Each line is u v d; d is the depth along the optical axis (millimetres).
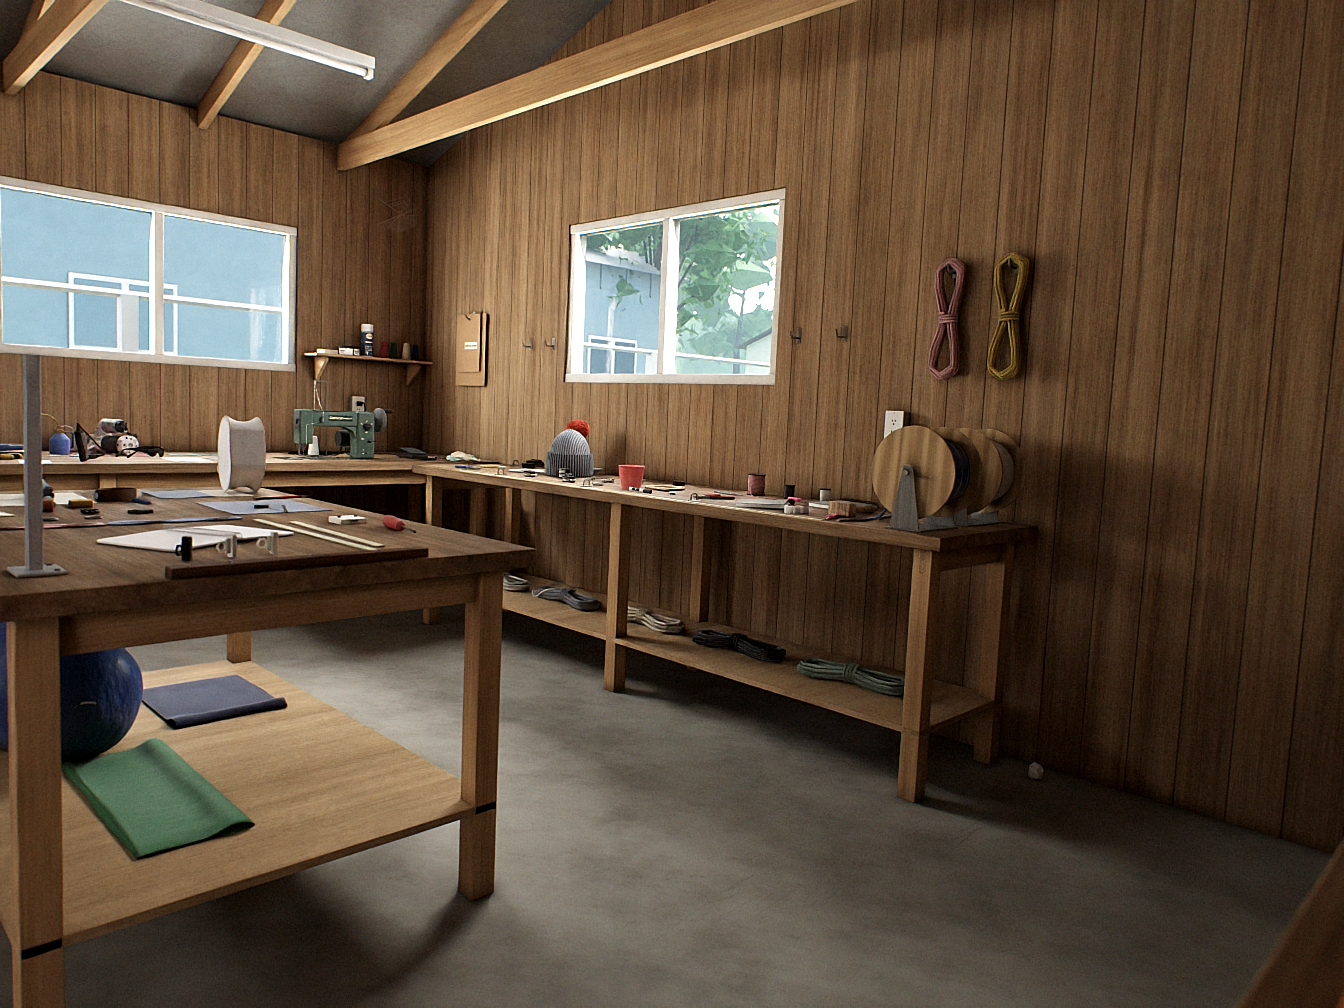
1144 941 2037
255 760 2261
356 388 5469
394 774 2215
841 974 1864
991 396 3156
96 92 4408
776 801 2693
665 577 4305
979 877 2293
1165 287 2762
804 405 3713
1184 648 2755
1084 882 2292
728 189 3961
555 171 4789
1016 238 3078
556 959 1871
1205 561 2708
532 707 3436
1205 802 2727
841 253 3567
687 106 4116
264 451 2882
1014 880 2286
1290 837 2579
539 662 4048
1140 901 2211
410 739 3054
